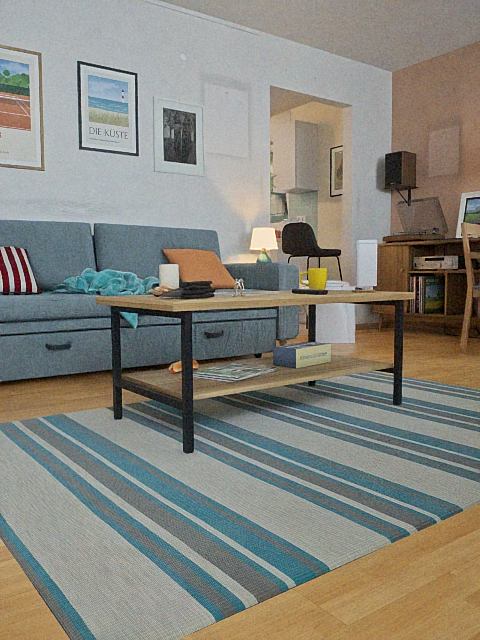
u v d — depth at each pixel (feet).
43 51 11.330
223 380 6.199
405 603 2.949
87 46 11.846
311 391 8.225
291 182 19.949
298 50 15.198
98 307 9.255
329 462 5.120
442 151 16.159
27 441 5.820
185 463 5.121
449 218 16.103
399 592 3.053
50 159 11.564
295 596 3.028
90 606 2.899
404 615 2.844
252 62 14.343
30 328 8.657
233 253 14.392
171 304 5.152
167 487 4.542
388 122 17.484
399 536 3.680
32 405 7.551
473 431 6.069
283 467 4.998
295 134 19.661
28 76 11.166
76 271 10.832
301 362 7.061
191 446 5.411
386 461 5.129
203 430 6.205
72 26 11.633
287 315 11.621
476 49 15.107
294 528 3.788
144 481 4.677
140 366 10.734
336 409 7.122
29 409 7.325
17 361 8.575
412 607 2.912
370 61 16.525
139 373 6.716
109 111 12.197
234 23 13.948
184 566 3.301
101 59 12.043
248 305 5.645
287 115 21.506
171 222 13.297
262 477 4.755
